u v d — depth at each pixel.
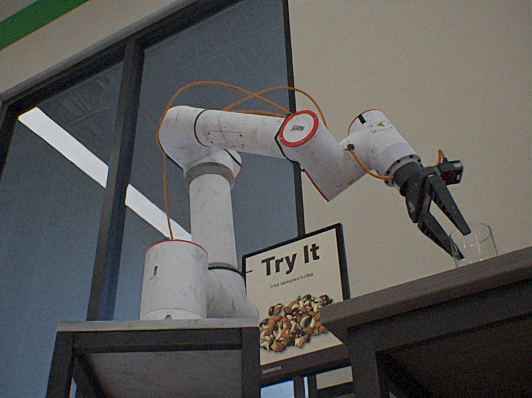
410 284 0.985
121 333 1.012
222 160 1.542
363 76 2.208
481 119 1.880
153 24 3.186
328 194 1.300
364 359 0.994
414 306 0.990
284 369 1.509
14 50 3.708
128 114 2.934
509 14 2.028
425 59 2.107
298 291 1.601
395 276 1.758
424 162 1.902
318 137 1.207
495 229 1.684
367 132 1.280
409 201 1.232
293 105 2.385
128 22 3.213
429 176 1.159
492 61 1.967
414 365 1.157
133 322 1.021
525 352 1.128
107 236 2.531
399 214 1.853
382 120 1.291
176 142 1.480
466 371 1.184
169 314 1.140
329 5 2.496
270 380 1.513
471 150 1.843
